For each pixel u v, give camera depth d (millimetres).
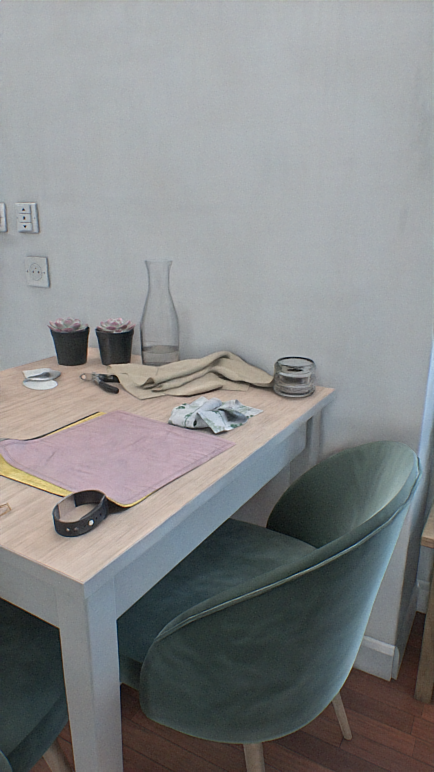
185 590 1003
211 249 1321
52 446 904
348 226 1154
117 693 707
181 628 742
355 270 1171
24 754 723
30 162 1517
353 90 1082
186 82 1242
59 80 1402
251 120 1194
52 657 845
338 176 1138
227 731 785
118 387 1217
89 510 719
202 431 978
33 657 845
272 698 761
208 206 1295
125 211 1410
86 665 653
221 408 1011
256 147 1204
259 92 1170
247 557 1097
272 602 686
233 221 1275
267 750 1204
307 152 1155
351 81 1079
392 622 1350
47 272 1585
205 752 1199
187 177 1302
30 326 1684
